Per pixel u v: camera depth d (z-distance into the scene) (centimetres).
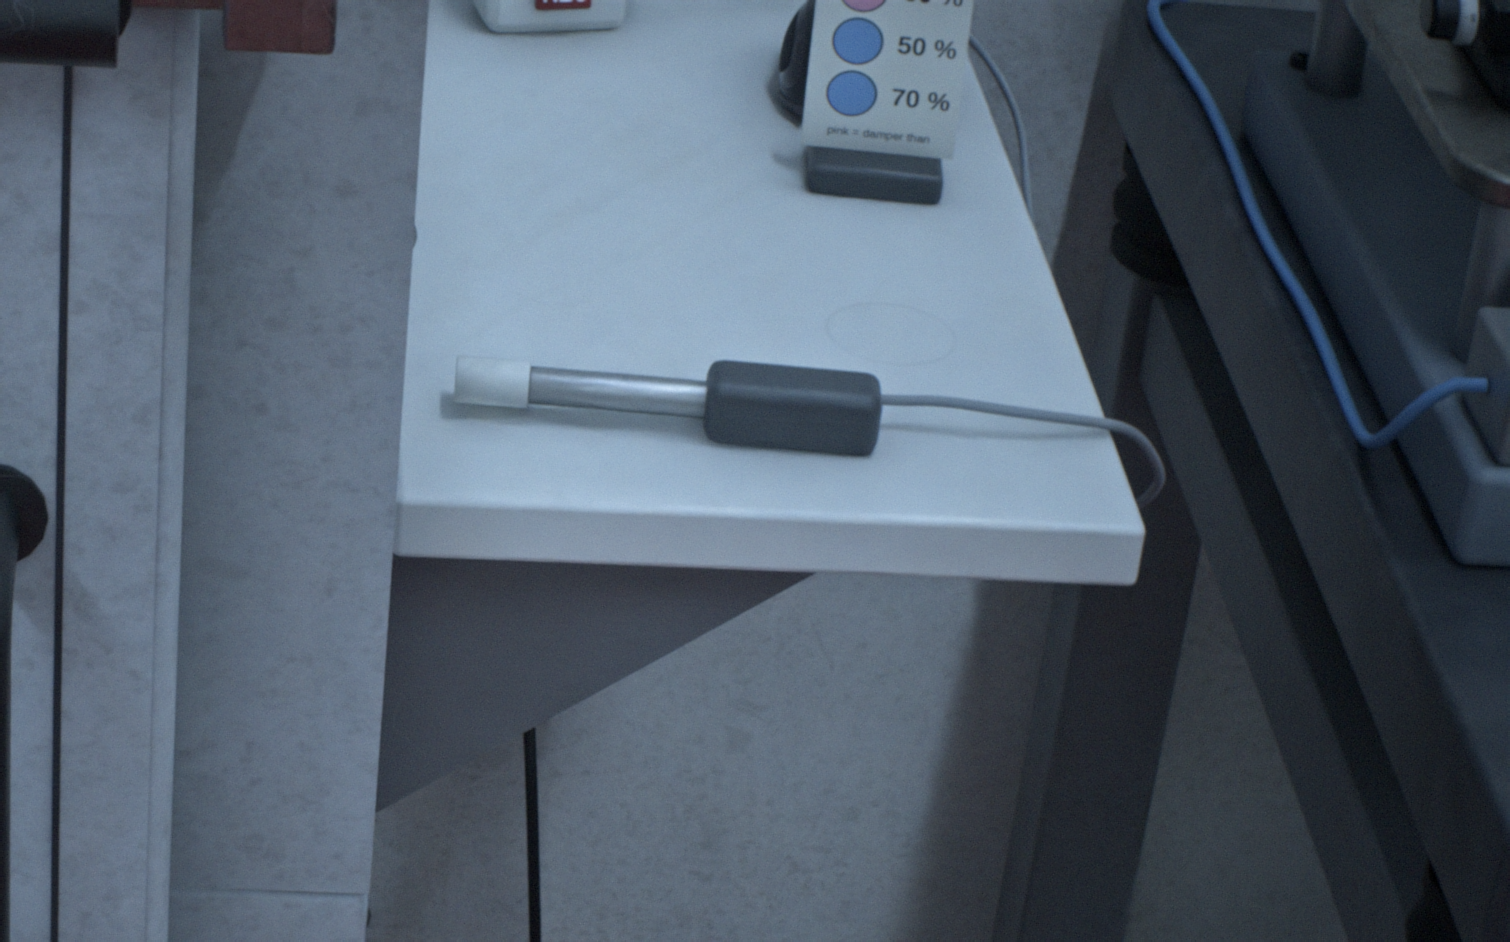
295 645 111.7
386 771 128.3
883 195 134.9
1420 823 134.0
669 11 148.8
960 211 134.8
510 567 124.1
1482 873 126.7
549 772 211.7
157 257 96.4
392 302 105.7
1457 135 141.8
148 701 103.6
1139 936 217.9
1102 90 189.4
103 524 100.6
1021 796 205.5
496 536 116.7
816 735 210.4
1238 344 161.7
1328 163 159.0
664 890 216.0
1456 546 138.7
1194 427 174.7
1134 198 183.1
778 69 144.5
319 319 106.0
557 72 143.2
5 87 93.9
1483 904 126.5
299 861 115.8
